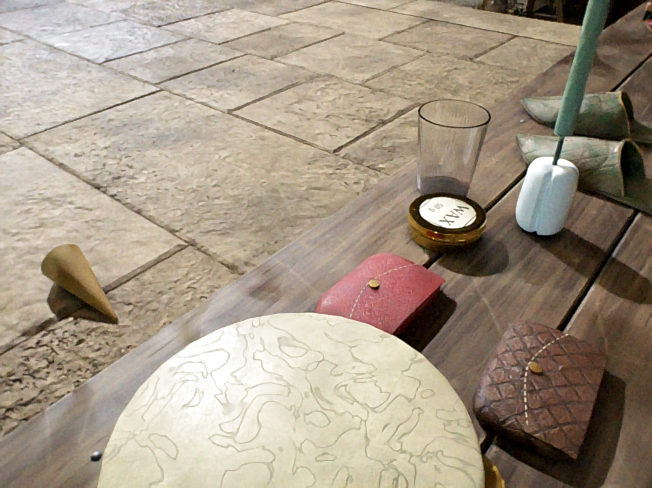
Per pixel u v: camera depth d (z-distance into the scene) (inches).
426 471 11.79
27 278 35.46
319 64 70.84
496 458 14.39
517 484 13.80
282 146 51.28
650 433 15.02
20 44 77.70
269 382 13.74
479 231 21.43
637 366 16.97
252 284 20.11
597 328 18.31
